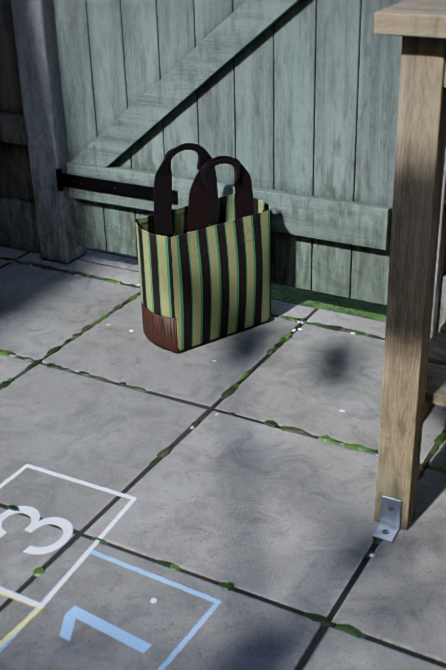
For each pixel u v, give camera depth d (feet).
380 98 6.810
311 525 5.340
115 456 6.008
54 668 4.437
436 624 4.625
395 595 4.813
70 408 6.541
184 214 7.395
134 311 7.904
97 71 7.910
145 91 7.760
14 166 8.902
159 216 7.233
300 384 6.753
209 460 5.934
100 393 6.714
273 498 5.571
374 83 6.786
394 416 4.992
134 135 7.905
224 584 4.917
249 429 6.242
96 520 5.438
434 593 4.818
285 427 6.237
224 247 7.065
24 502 5.600
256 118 7.365
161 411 6.479
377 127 6.912
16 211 9.025
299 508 5.480
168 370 6.989
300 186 7.421
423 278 4.582
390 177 7.023
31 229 9.025
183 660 4.462
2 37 8.316
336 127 7.069
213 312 7.222
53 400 6.642
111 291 8.285
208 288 7.095
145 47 7.589
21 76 8.181
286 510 5.467
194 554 5.141
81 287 8.378
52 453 6.053
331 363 7.019
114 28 7.657
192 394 6.672
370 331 7.463
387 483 5.194
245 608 4.760
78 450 6.077
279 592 4.862
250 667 4.413
